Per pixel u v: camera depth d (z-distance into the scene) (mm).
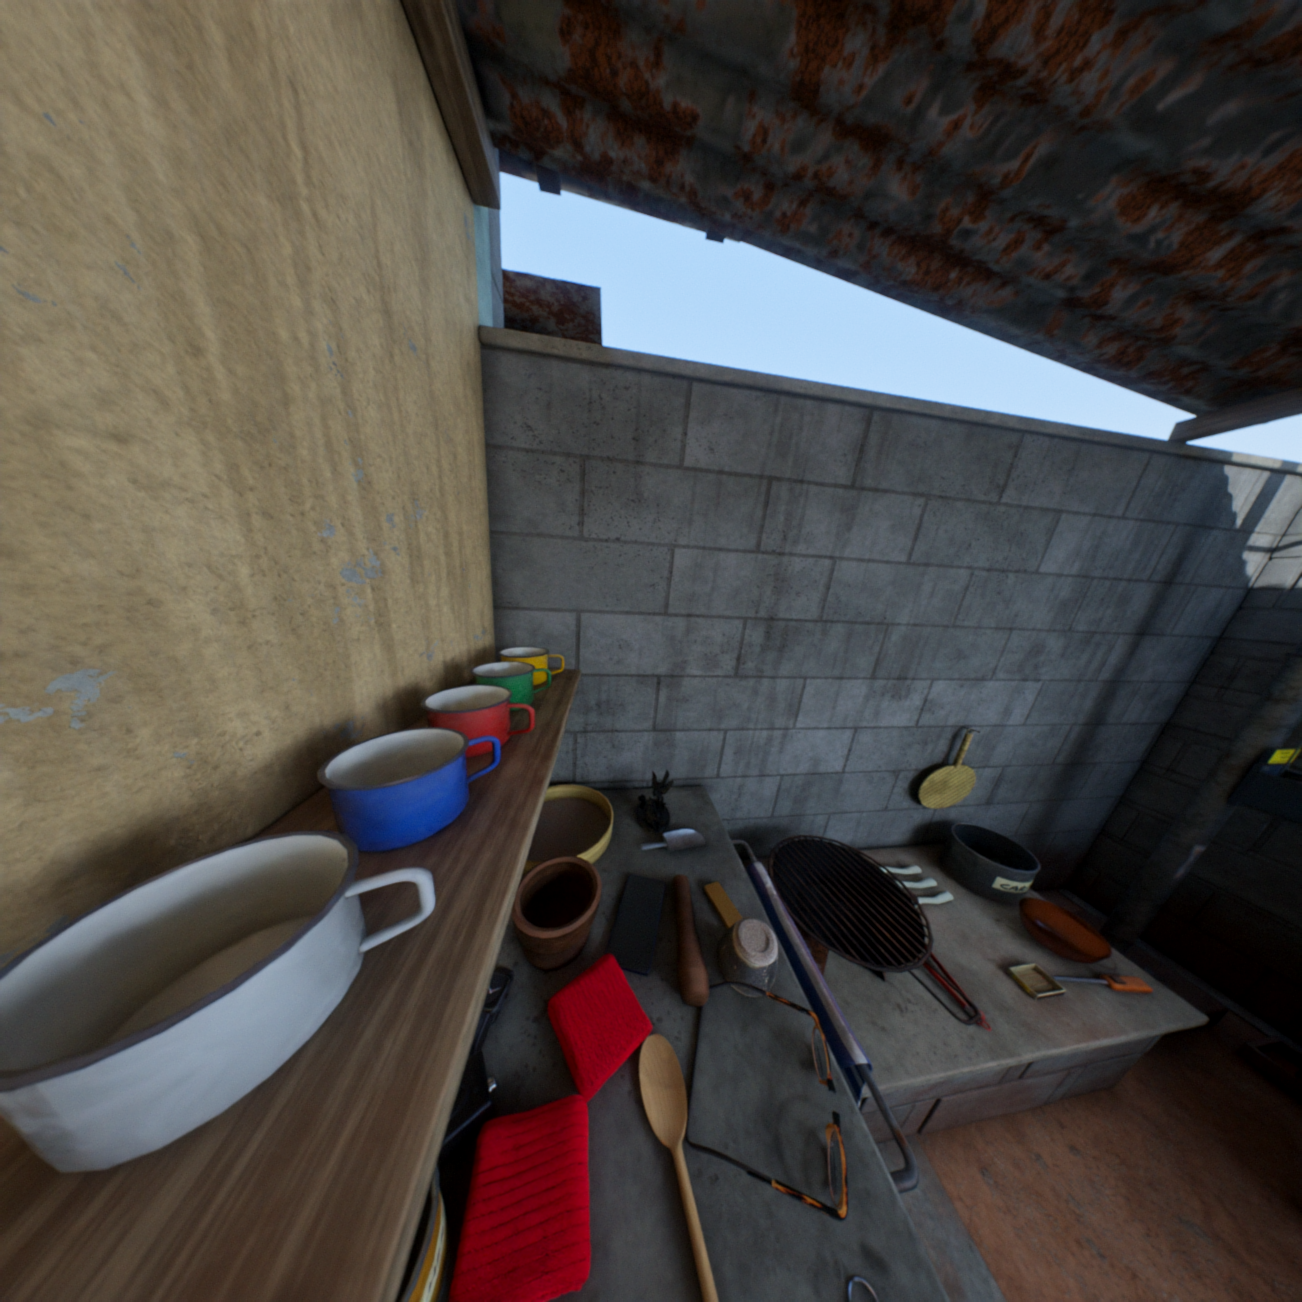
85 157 148
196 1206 99
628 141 464
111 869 168
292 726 263
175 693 190
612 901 570
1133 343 640
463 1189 295
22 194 134
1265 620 978
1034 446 773
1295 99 347
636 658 791
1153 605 972
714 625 794
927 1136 717
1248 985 975
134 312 166
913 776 1044
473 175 481
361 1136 113
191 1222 96
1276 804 767
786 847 873
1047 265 527
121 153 159
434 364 436
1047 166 422
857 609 836
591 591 728
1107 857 1255
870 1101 628
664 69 395
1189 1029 914
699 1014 425
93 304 153
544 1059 378
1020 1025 666
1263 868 962
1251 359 626
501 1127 315
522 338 570
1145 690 1077
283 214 235
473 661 619
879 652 885
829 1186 307
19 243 133
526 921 439
